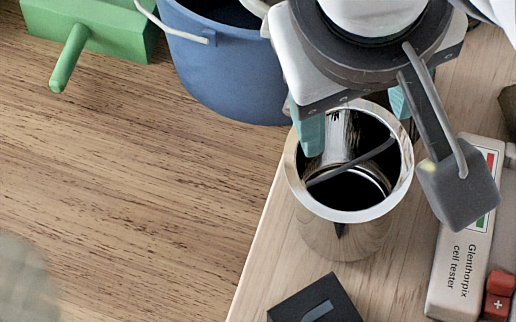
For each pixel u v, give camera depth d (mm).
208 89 1764
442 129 426
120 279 1684
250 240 1712
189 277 1684
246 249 1704
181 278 1683
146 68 1867
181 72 1803
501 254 731
